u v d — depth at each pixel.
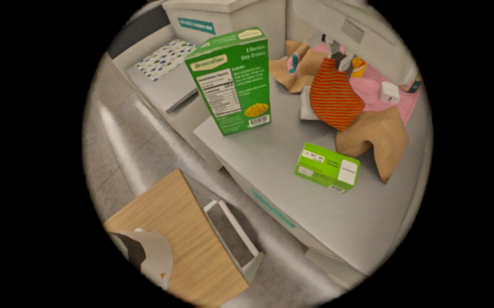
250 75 0.239
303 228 0.241
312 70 0.404
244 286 0.299
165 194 0.430
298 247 0.767
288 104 0.382
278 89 0.415
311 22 0.205
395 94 0.334
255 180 0.290
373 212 0.237
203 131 0.365
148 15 0.636
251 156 0.317
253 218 0.869
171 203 0.414
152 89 0.562
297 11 0.214
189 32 0.694
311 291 0.646
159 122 1.355
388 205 0.238
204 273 0.319
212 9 0.481
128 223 0.391
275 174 0.292
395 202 0.238
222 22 0.506
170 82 0.569
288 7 0.637
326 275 0.678
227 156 0.323
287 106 0.379
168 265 0.318
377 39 0.137
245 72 0.232
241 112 0.300
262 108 0.308
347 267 0.288
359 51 0.165
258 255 0.624
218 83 0.234
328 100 0.270
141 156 1.179
